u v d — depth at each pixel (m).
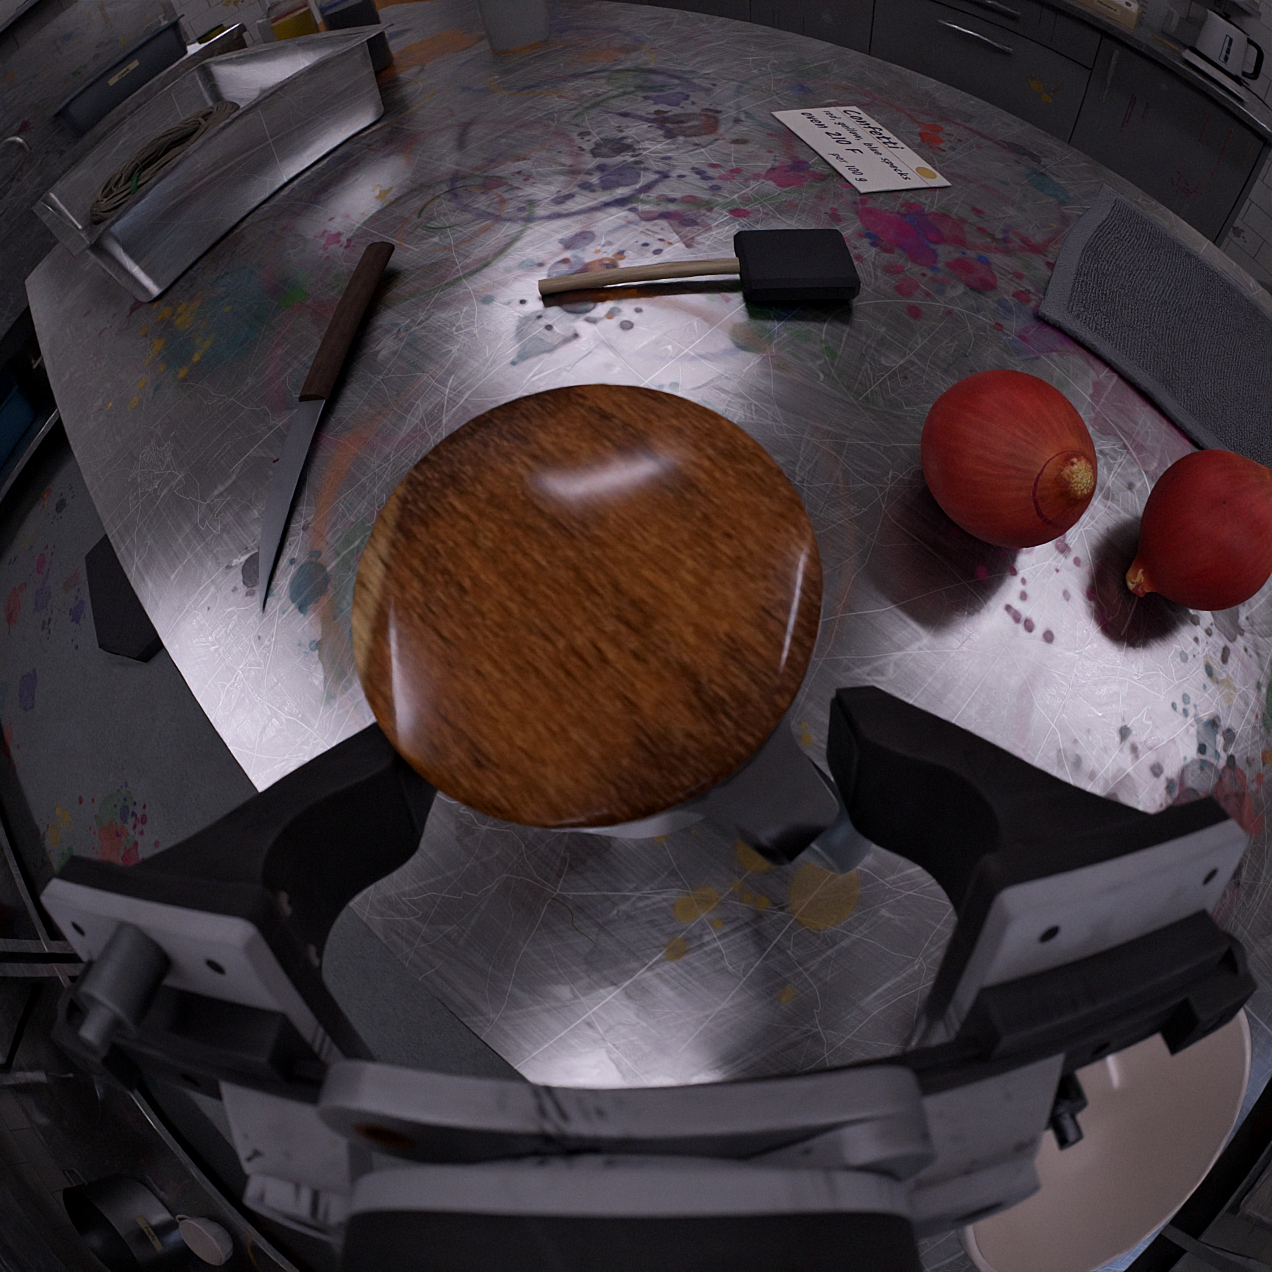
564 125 0.388
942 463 0.221
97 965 0.051
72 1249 0.441
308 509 0.291
